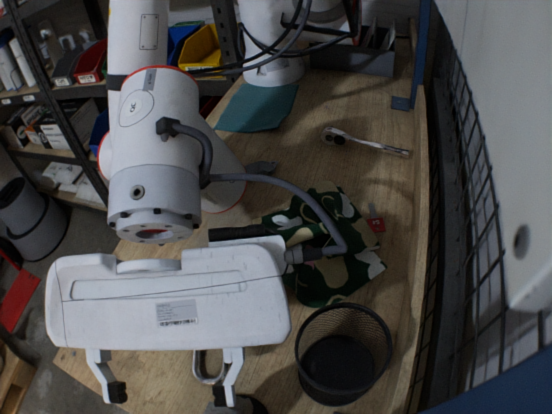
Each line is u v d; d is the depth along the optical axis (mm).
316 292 385
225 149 356
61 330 219
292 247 436
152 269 225
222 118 653
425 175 414
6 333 1346
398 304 368
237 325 222
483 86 101
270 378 332
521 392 55
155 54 344
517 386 58
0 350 1147
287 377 331
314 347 347
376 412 290
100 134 1331
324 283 387
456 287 327
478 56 105
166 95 264
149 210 235
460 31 135
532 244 55
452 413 94
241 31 661
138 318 224
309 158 548
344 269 408
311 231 423
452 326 299
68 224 1822
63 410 1084
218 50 952
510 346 208
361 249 403
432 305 539
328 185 474
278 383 328
